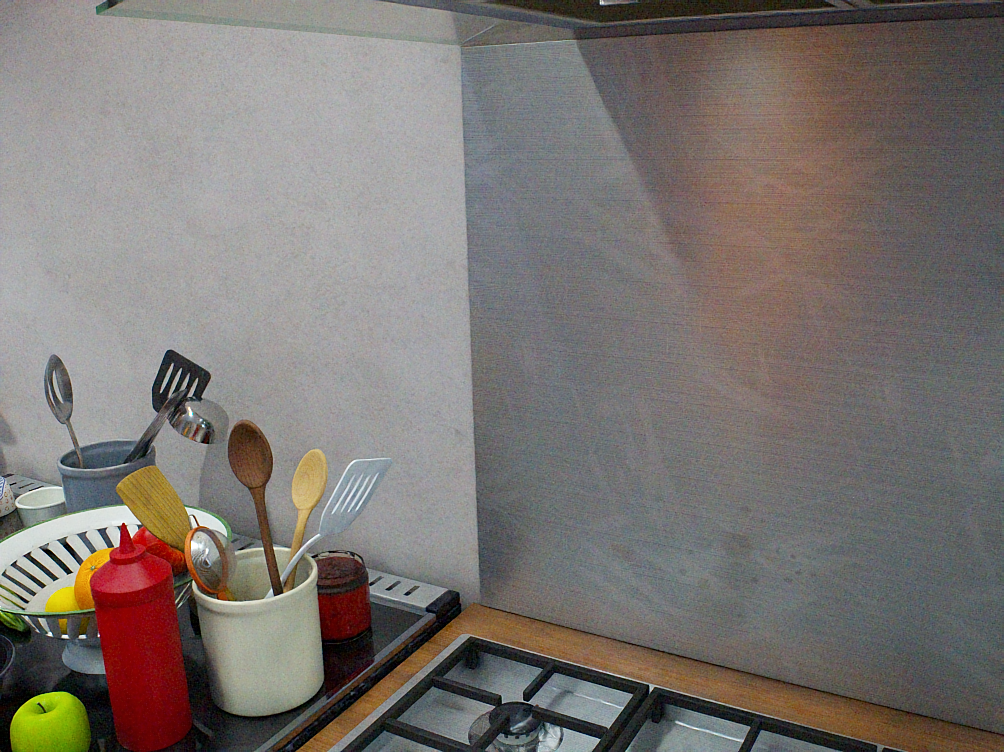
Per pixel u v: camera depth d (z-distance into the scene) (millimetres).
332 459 1358
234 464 1023
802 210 951
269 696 1008
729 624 1103
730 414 1041
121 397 1564
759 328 1002
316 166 1246
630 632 1174
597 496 1150
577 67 1032
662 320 1054
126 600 912
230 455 1021
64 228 1535
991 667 964
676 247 1026
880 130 896
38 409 1693
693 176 998
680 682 1094
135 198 1433
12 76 1512
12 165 1565
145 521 1000
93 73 1415
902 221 906
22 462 1761
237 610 975
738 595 1089
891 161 898
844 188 925
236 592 1095
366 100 1183
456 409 1228
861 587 1013
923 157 883
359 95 1186
